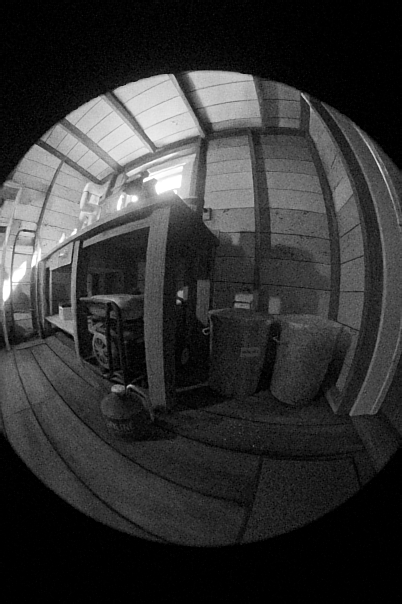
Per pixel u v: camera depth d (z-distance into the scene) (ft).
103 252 3.130
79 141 2.094
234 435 1.532
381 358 1.198
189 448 1.313
